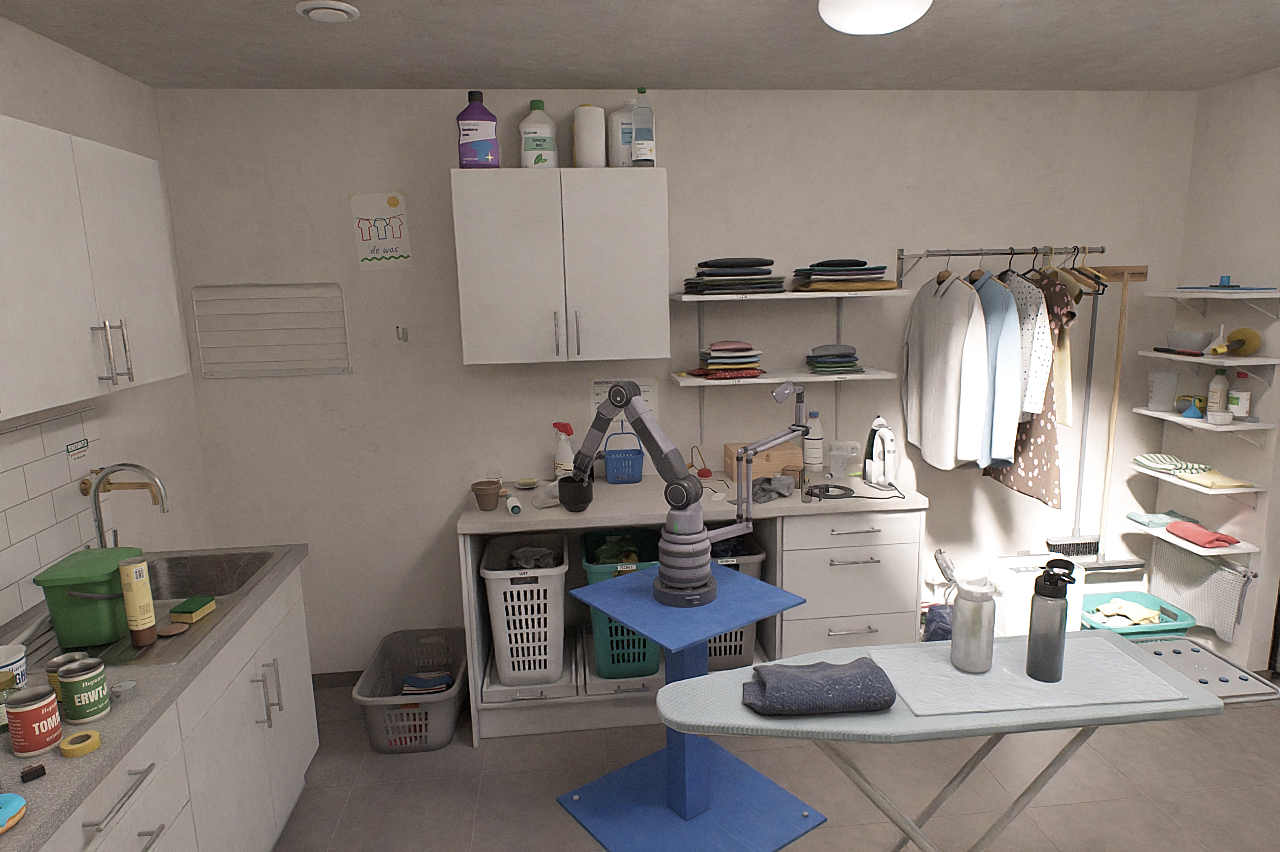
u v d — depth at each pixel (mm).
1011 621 3402
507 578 3041
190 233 3151
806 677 1715
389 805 2747
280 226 3183
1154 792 2724
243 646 2231
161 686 1758
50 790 1401
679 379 3246
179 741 1850
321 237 3208
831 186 3397
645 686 3130
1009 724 1630
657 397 3483
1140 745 2993
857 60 2871
